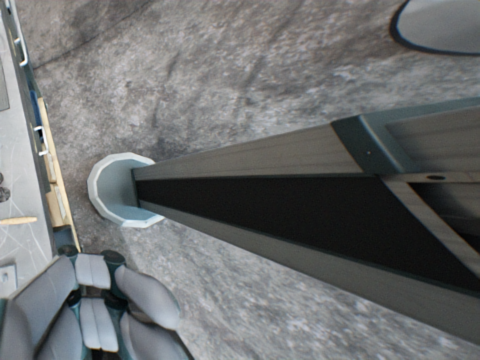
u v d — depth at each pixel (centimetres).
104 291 8.1
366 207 25.8
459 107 24.2
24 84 58.4
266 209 32.8
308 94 99.6
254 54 107.9
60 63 145.0
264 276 90.9
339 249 28.1
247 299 91.0
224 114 104.9
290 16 108.1
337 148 26.4
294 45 105.0
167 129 110.5
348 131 25.7
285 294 89.4
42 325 5.6
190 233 98.0
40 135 115.3
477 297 23.4
